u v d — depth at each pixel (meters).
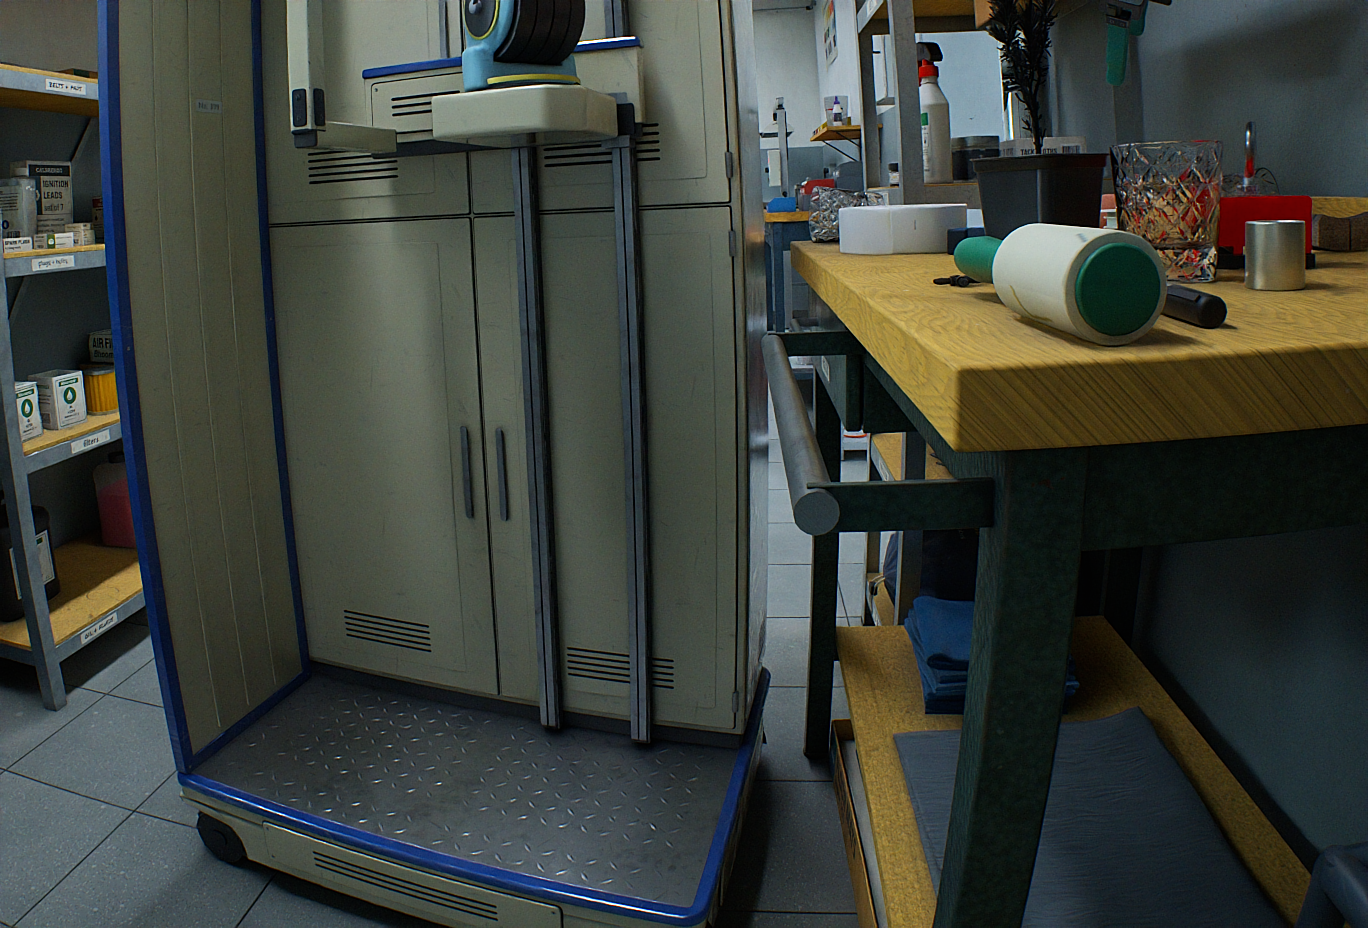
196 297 1.191
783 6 6.123
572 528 1.184
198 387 1.186
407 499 1.281
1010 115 8.364
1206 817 0.693
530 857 0.924
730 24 1.072
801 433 0.479
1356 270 0.507
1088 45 1.420
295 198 1.324
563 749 1.155
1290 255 0.443
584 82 1.089
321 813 1.012
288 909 0.999
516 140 1.012
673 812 0.994
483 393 1.224
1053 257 0.364
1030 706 0.348
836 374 0.931
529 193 1.149
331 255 1.305
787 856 1.067
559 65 1.022
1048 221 0.583
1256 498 0.326
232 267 1.262
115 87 1.050
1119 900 0.627
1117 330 0.337
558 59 1.001
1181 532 0.336
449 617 1.268
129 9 1.074
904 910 0.692
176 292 1.154
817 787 1.219
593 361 1.159
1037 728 0.347
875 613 1.593
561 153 1.158
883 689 1.107
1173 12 1.089
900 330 0.450
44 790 1.219
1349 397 0.290
